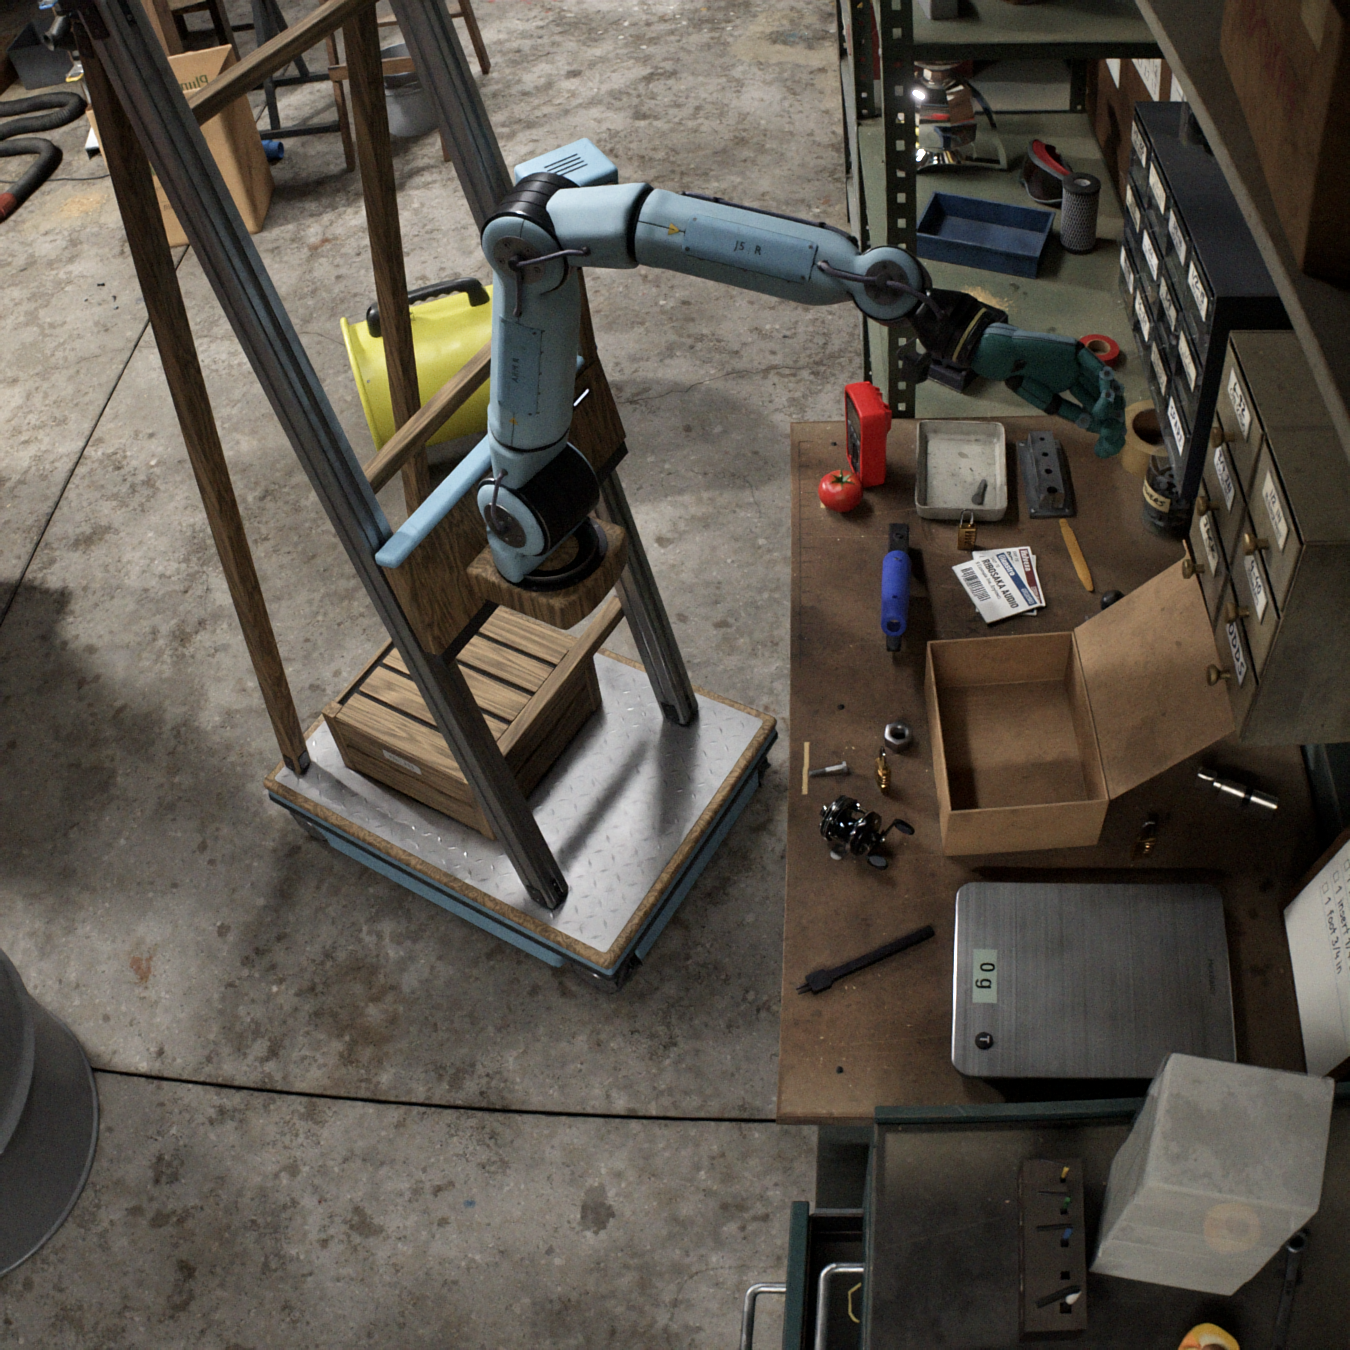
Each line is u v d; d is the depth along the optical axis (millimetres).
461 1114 2215
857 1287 1227
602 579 1842
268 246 4187
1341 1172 1006
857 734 1579
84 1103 2268
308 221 4248
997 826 1401
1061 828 1397
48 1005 2477
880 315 1278
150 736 2906
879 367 2563
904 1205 1086
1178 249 1349
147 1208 2165
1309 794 1398
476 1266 2023
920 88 2293
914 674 1622
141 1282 2069
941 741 1450
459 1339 1941
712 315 3574
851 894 1438
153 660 3059
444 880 2346
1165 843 1400
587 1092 2207
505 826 2140
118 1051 2389
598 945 2209
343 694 2465
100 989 2487
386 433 3095
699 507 3101
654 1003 2301
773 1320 1884
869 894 1434
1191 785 1442
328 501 1765
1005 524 1759
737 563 2967
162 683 3006
